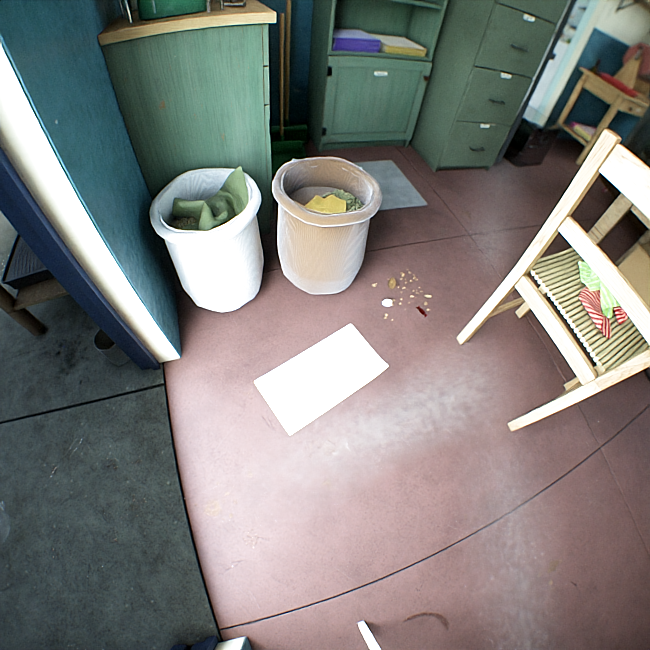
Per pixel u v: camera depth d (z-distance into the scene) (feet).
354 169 3.357
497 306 3.187
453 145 5.408
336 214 2.902
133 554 2.357
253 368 3.509
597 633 2.111
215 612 2.197
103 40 1.836
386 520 2.795
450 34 4.195
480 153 5.750
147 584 2.234
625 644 2.007
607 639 2.062
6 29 0.774
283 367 3.548
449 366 3.738
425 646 2.150
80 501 2.517
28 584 1.974
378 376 3.596
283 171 3.204
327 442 3.165
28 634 1.727
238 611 2.230
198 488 2.787
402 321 4.011
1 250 4.059
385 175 5.687
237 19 2.113
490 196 5.775
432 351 3.825
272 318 3.863
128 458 2.831
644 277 3.450
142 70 2.212
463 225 5.157
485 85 4.386
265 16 2.162
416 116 5.687
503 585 2.460
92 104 1.762
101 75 1.933
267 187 3.902
